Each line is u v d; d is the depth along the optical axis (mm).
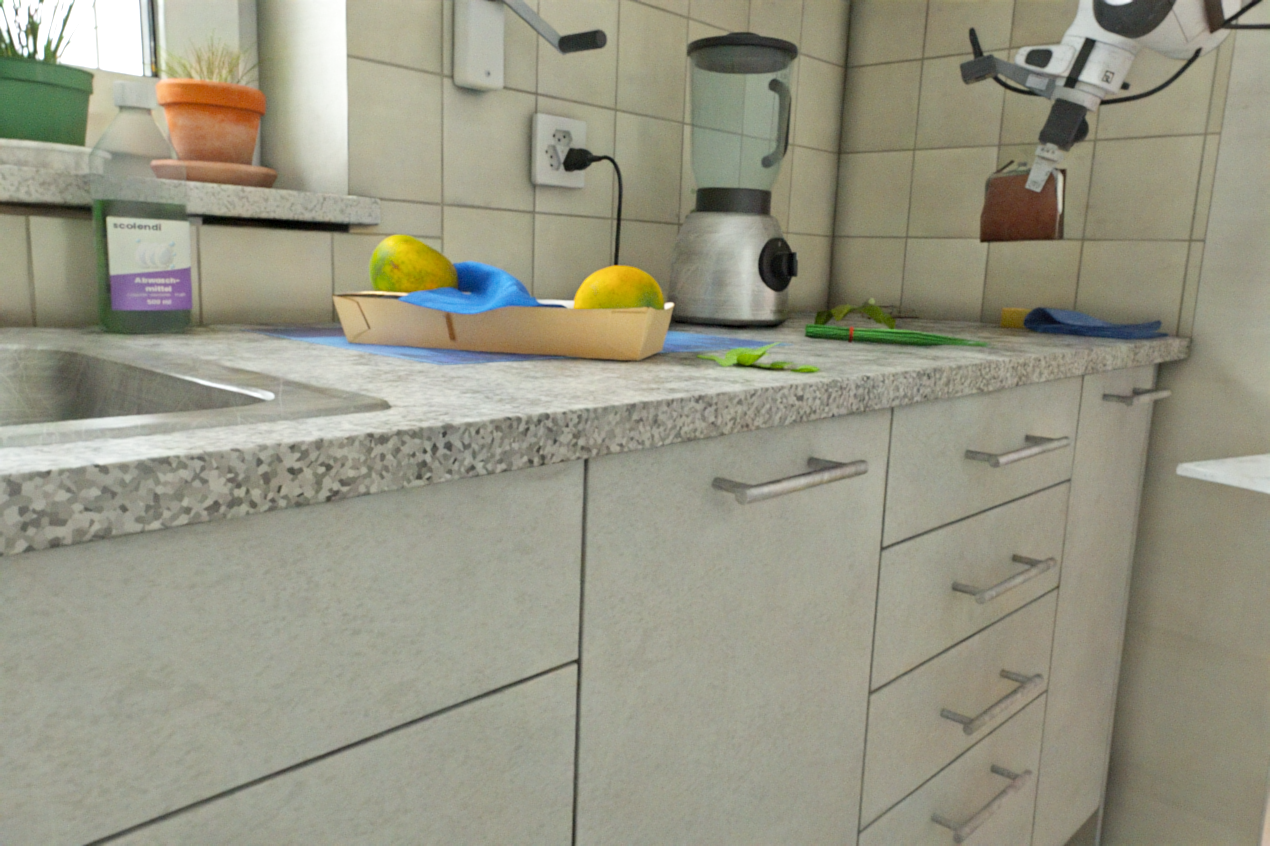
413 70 1169
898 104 1770
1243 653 1495
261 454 429
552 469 613
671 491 702
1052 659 1362
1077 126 1261
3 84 900
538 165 1302
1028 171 1325
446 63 1200
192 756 468
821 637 889
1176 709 1564
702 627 753
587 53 1363
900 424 942
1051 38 1589
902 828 1076
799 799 901
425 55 1177
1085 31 1236
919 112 1746
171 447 417
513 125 1287
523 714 625
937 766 1123
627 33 1413
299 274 1099
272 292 1079
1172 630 1556
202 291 1025
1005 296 1676
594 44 1215
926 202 1753
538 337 844
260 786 497
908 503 978
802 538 841
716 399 661
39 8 954
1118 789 1636
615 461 654
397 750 556
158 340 849
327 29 1122
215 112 1030
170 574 447
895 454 943
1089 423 1336
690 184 1560
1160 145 1501
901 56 1758
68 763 428
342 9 1098
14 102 905
